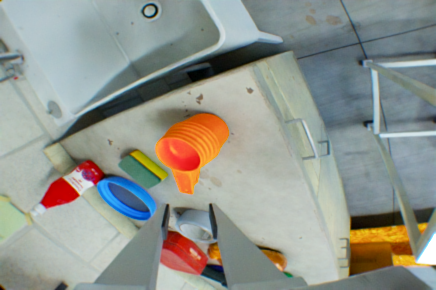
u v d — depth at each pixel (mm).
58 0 532
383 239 1263
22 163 503
